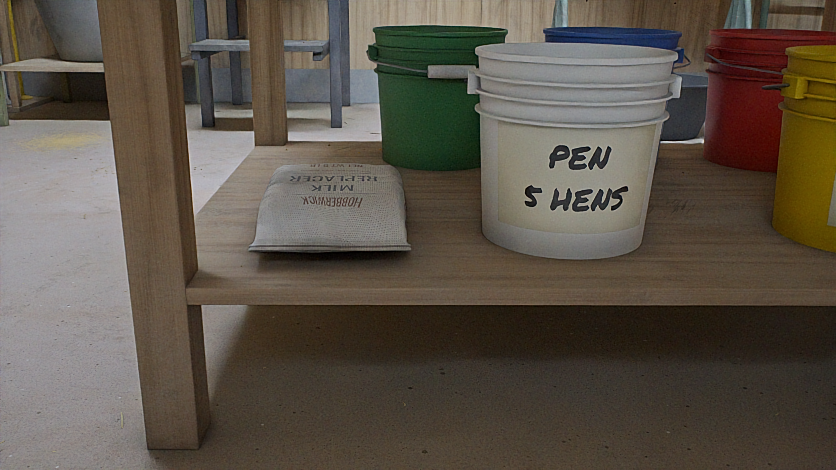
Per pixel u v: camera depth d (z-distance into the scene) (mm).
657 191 1235
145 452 876
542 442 905
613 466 861
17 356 1097
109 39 737
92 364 1077
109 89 752
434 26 1489
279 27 1483
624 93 854
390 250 879
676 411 974
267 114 1530
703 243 985
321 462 862
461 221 1065
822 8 3418
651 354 1125
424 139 1337
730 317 1255
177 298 823
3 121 2829
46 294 1316
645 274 876
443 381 1042
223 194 1188
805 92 943
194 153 2421
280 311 1259
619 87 849
